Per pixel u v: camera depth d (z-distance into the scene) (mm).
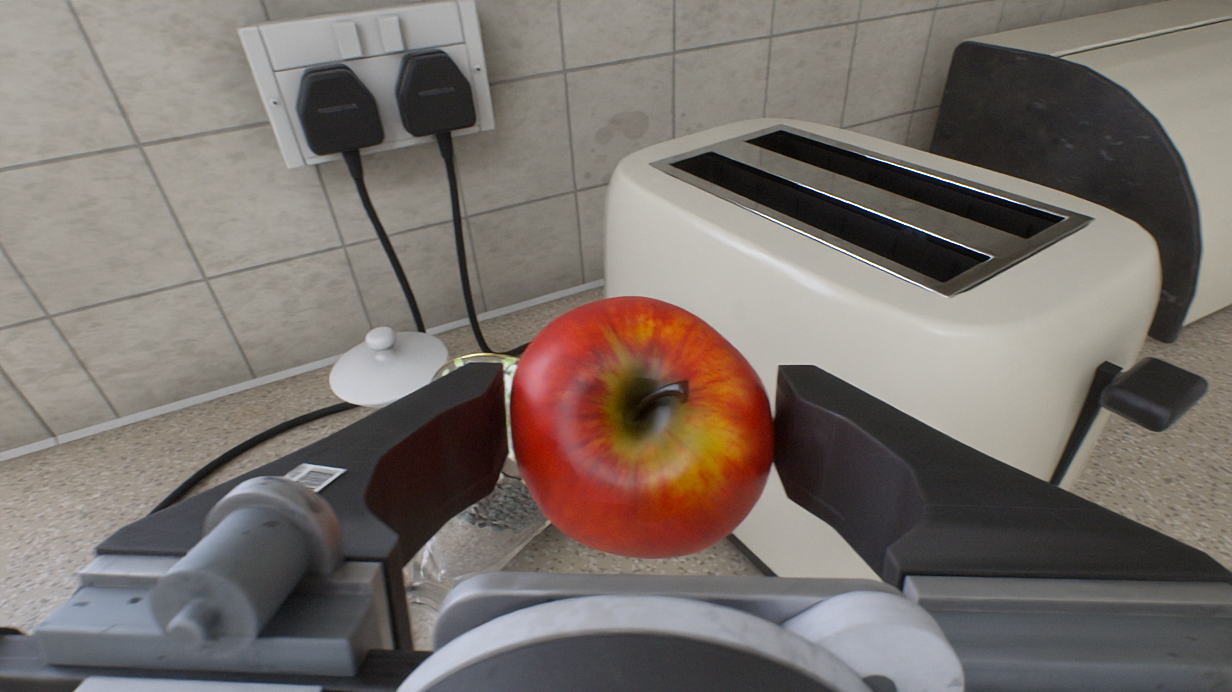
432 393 140
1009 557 84
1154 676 70
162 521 94
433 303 559
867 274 245
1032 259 246
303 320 516
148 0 374
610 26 498
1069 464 268
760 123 401
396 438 119
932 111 697
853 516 125
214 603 68
